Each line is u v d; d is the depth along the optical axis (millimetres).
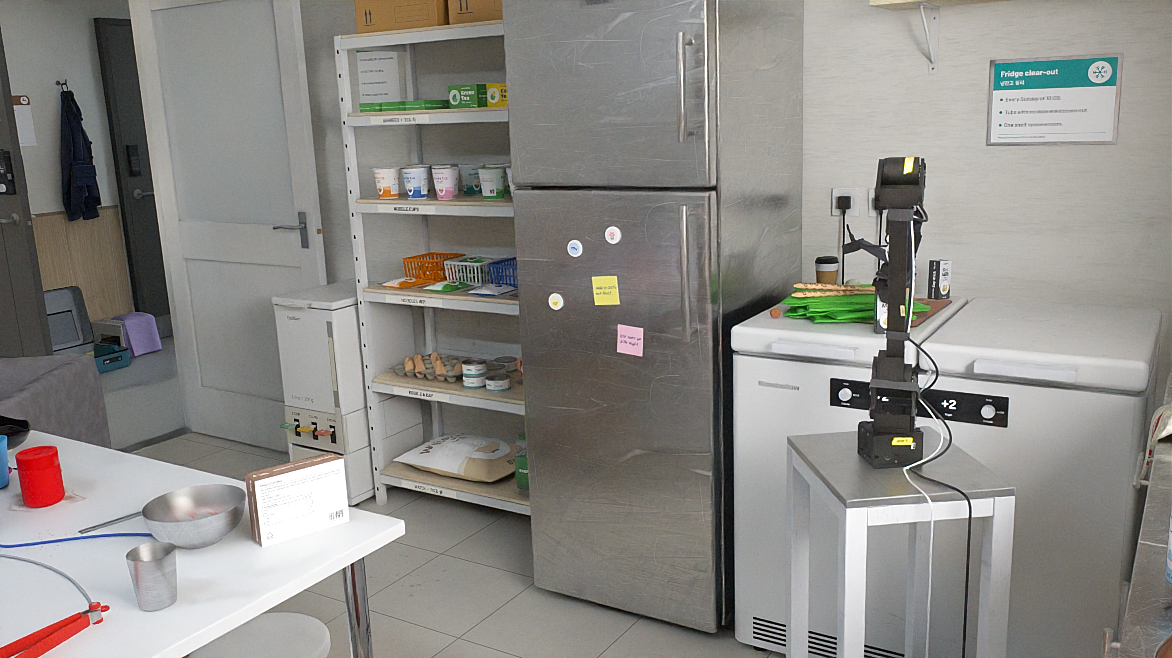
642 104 2471
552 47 2573
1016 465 2186
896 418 1873
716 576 2660
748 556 2594
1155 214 2562
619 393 2686
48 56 6066
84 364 3170
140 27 4337
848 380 2347
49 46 6066
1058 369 2067
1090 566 2148
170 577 1485
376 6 3342
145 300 6704
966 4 2695
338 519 1766
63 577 1606
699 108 2393
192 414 4720
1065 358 2086
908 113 2833
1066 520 2154
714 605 2671
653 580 2755
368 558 3328
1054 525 2170
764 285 2780
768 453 2501
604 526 2806
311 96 4054
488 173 3241
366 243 4061
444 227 3826
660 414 2631
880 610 2428
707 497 2607
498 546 3380
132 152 6508
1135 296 2625
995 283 2804
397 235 3962
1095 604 2158
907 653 2211
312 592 3106
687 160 2438
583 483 2814
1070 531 2154
